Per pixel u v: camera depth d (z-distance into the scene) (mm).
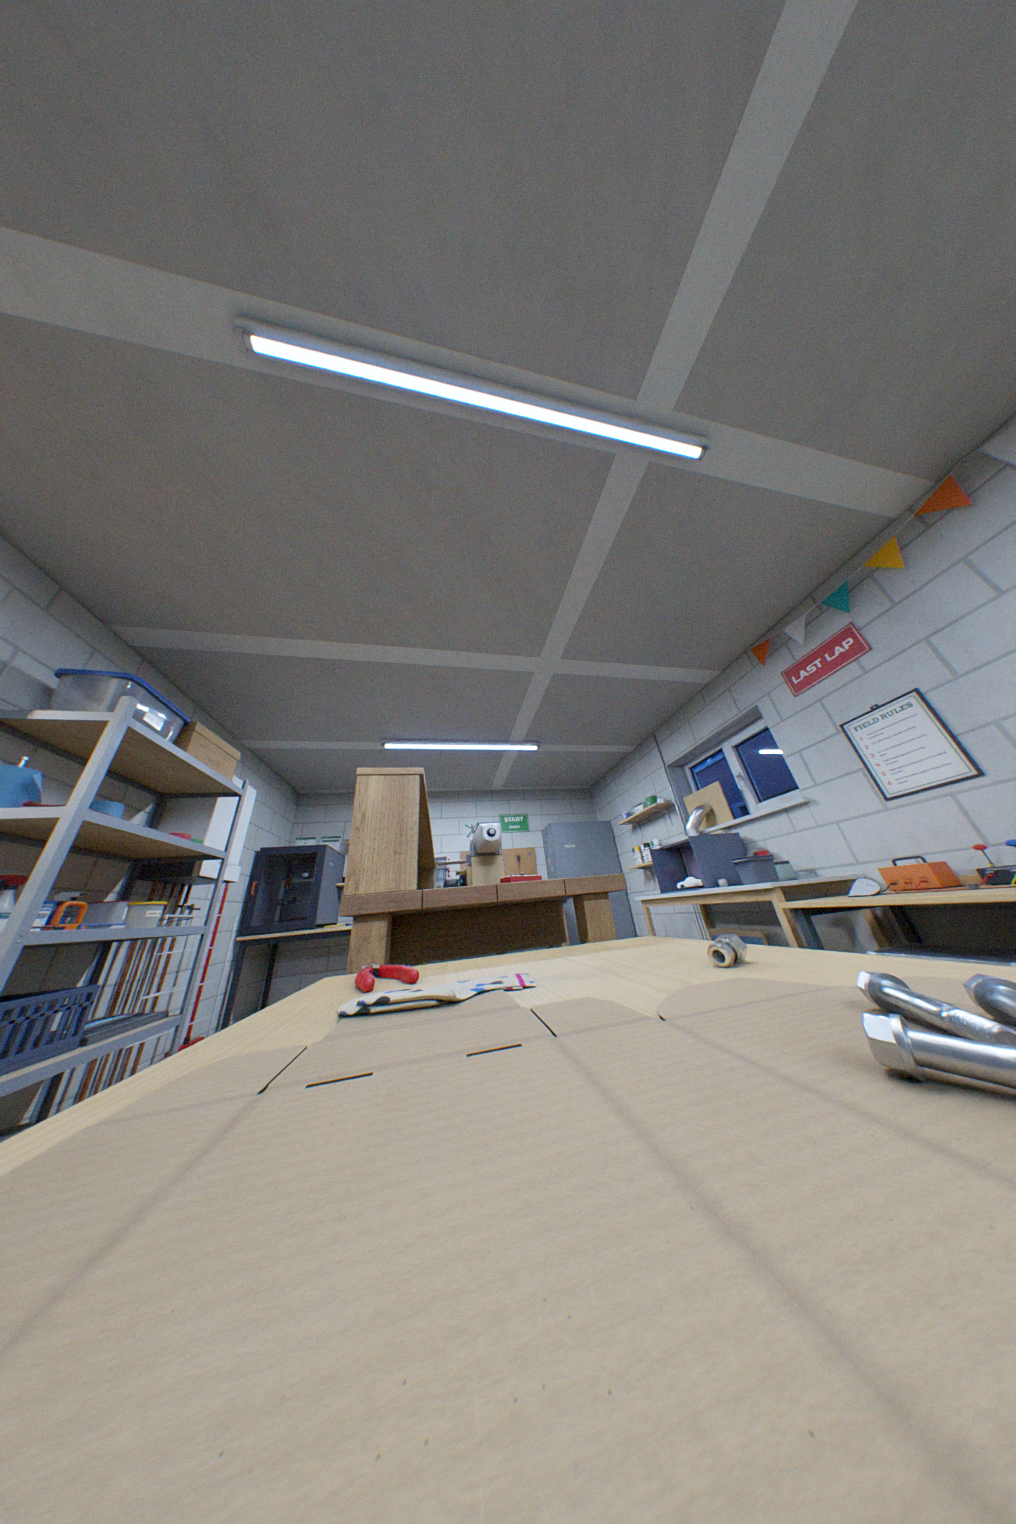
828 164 753
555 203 765
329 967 3224
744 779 2457
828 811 1796
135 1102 169
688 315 930
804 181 768
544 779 4192
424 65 630
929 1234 71
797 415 1152
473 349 951
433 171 720
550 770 3935
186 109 645
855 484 1372
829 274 890
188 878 1912
